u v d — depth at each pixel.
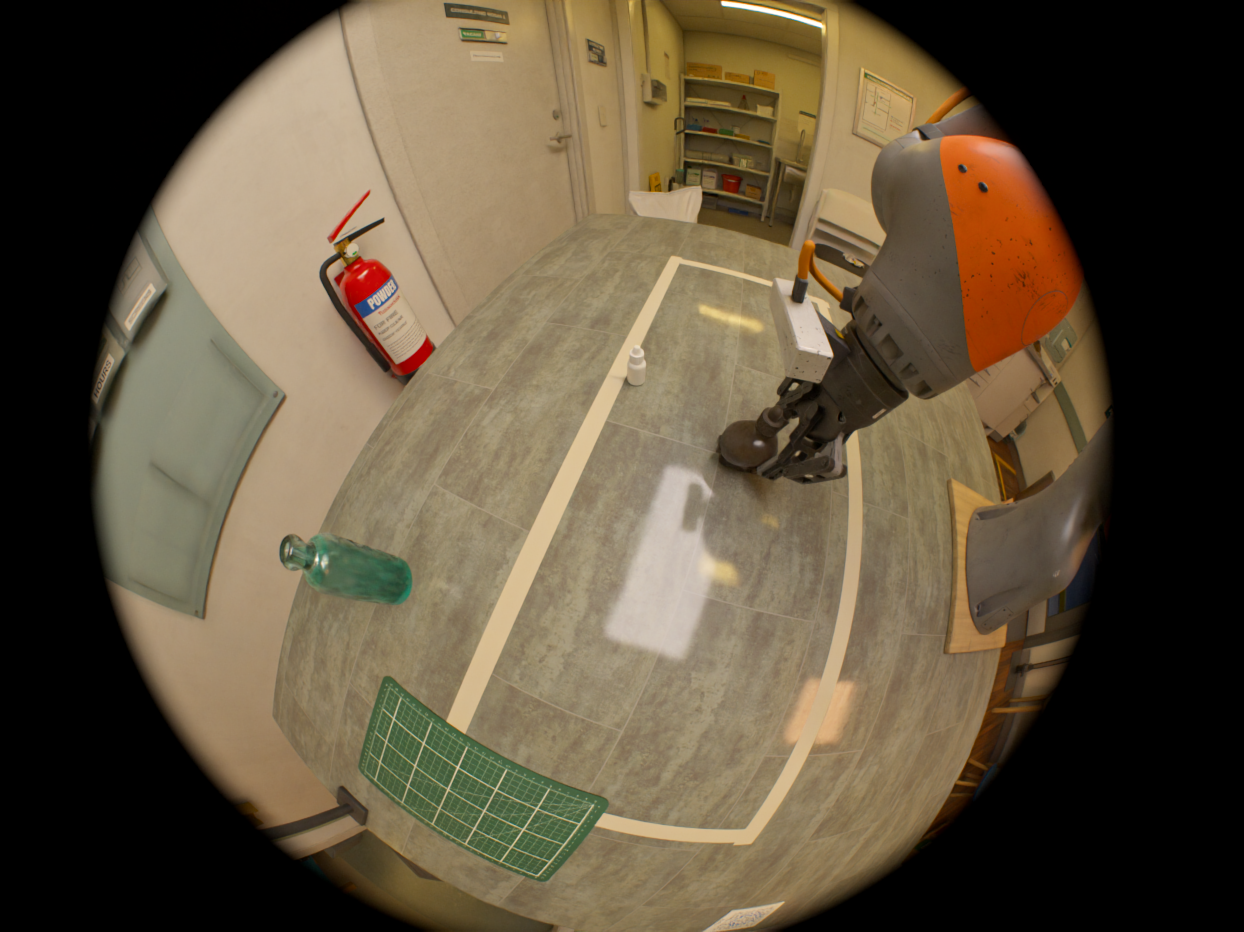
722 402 0.374
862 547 0.257
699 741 0.183
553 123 0.676
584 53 0.431
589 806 0.146
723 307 0.479
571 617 0.263
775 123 1.475
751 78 1.059
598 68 0.554
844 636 0.211
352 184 0.264
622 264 0.579
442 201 0.529
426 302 0.604
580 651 0.245
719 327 0.450
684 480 0.325
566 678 0.231
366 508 0.336
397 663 0.232
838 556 0.258
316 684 0.194
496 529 0.314
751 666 0.218
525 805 0.144
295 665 0.201
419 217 0.448
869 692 0.163
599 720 0.206
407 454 0.374
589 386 0.403
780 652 0.220
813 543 0.271
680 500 0.314
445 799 0.135
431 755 0.171
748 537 0.286
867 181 0.653
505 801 0.145
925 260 0.064
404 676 0.225
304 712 0.159
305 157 0.133
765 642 0.228
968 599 0.155
